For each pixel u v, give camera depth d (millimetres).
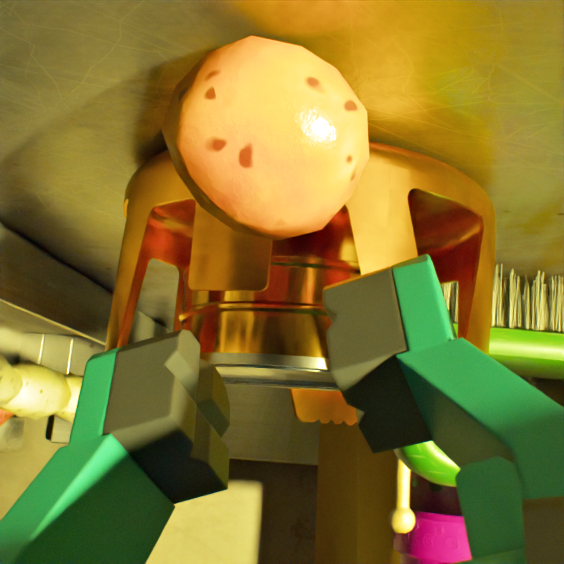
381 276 99
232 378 230
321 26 142
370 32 143
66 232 308
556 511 60
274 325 196
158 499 105
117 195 254
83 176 238
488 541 68
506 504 70
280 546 694
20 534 89
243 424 702
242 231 158
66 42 156
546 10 132
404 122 181
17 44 158
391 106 173
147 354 106
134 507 102
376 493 545
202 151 142
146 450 100
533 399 77
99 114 190
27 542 88
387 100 170
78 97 181
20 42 157
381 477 542
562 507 60
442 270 262
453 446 92
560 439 72
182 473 104
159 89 174
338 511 594
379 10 136
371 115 178
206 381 113
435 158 201
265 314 197
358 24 141
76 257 352
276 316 196
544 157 194
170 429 98
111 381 104
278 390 706
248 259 179
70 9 143
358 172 147
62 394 414
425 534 411
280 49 140
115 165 226
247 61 138
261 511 702
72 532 93
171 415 96
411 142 192
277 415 701
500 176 210
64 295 357
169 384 100
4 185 253
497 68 152
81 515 94
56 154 221
